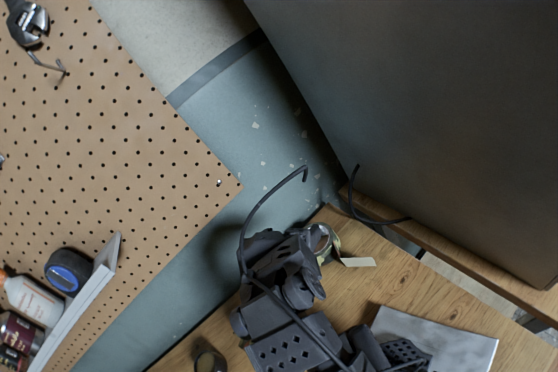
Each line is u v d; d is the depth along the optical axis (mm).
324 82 290
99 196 269
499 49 100
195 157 335
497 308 621
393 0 133
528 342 162
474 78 131
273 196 462
